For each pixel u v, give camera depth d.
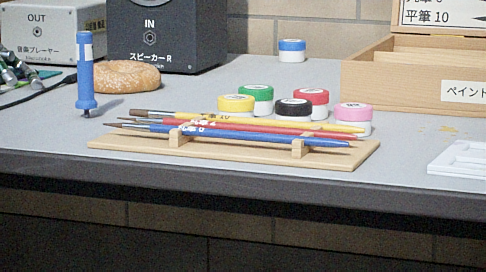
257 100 1.102
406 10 1.358
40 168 0.961
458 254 1.506
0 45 1.297
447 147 0.982
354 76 1.140
